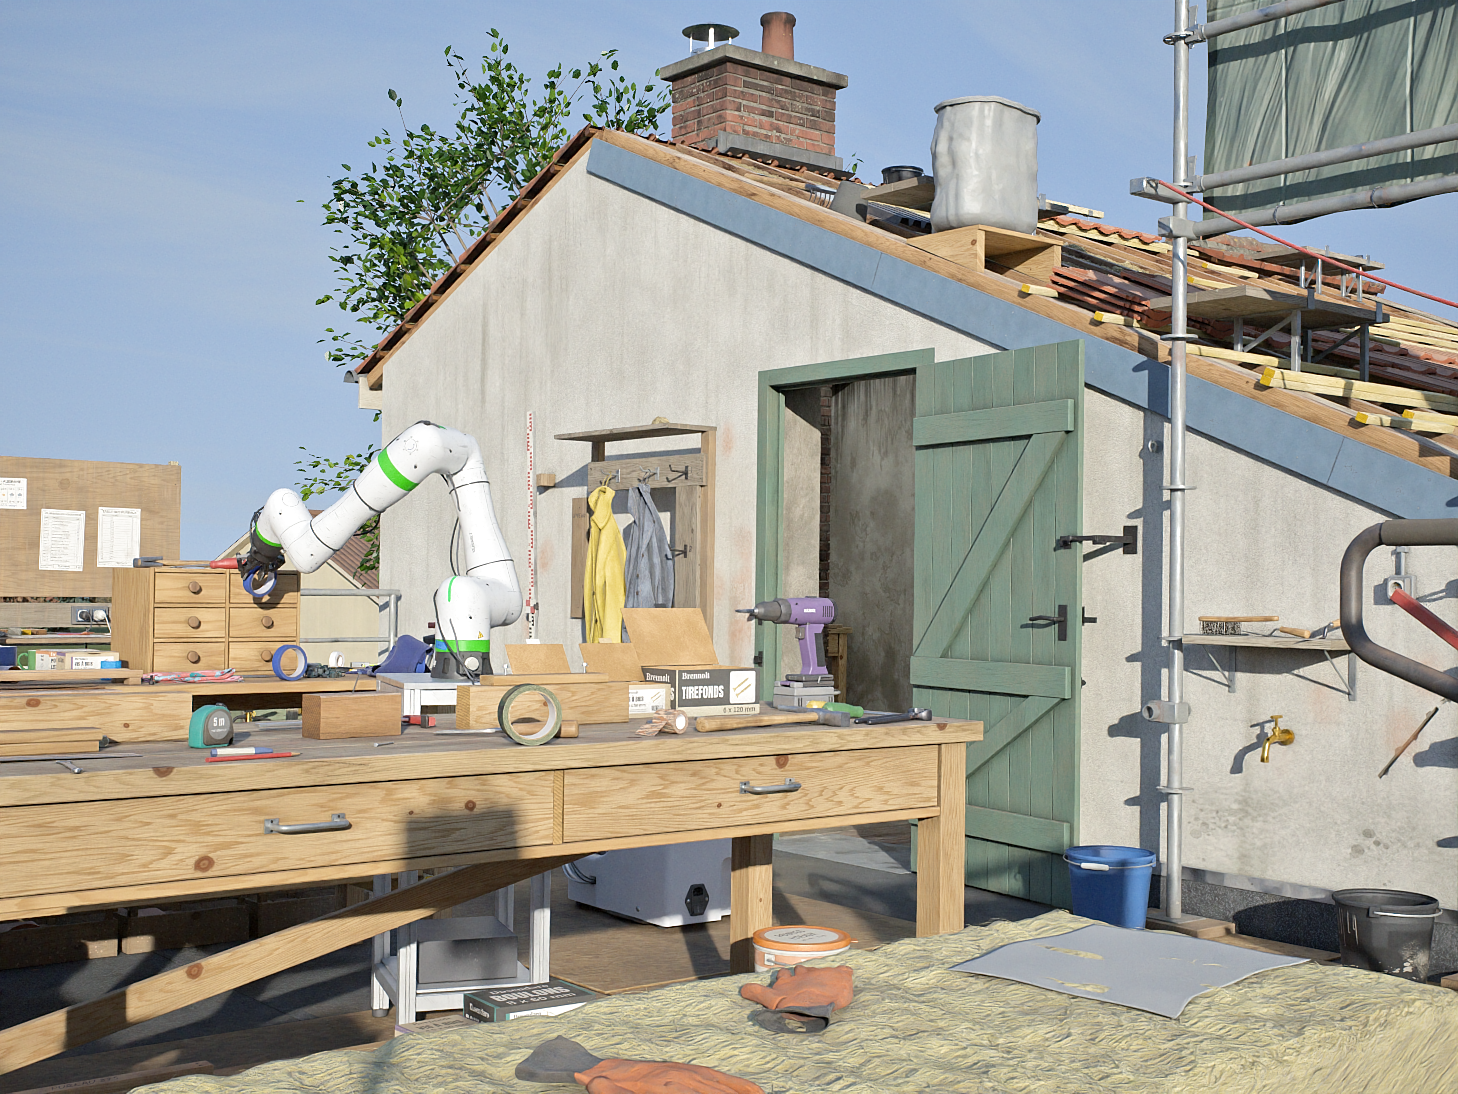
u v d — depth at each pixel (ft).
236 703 17.004
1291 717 18.311
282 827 8.556
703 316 26.308
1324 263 37.046
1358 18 17.907
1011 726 20.585
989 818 20.884
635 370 27.652
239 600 16.091
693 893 18.410
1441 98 17.130
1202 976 5.803
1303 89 18.332
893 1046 5.018
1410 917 15.939
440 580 32.360
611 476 26.897
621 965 16.676
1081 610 19.807
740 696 12.152
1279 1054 5.044
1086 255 29.951
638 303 27.625
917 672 22.163
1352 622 7.124
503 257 30.845
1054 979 5.755
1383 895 16.790
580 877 19.145
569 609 28.984
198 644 15.844
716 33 32.616
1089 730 20.401
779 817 10.728
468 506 14.779
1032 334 21.108
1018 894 20.541
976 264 22.133
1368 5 17.806
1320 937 17.975
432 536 32.628
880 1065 4.848
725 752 10.392
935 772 11.585
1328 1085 5.116
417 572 33.049
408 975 13.412
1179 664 18.876
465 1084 4.633
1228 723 18.915
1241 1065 4.903
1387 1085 5.316
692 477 25.298
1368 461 17.595
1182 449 18.918
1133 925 18.312
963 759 11.740
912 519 37.054
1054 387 20.169
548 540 29.524
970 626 21.406
